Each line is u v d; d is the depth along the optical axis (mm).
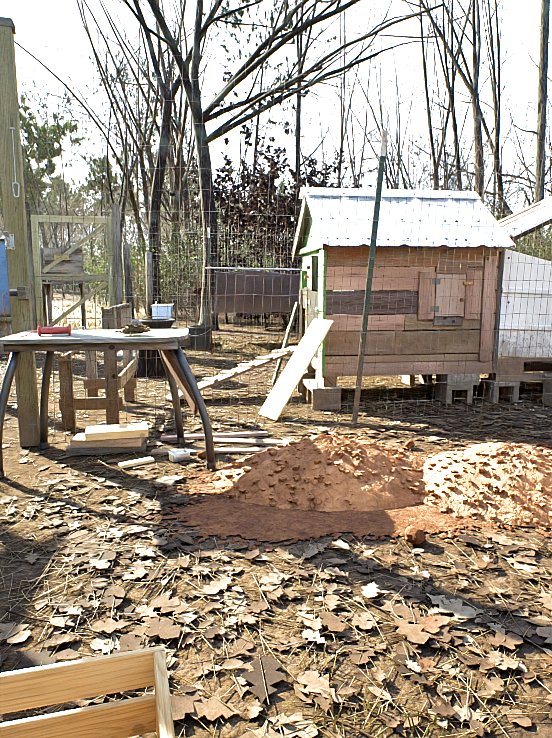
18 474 2445
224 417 3450
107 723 876
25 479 2384
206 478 2390
